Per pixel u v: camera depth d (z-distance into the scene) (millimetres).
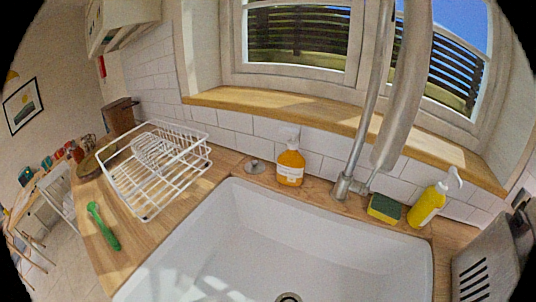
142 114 861
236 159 567
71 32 504
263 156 556
